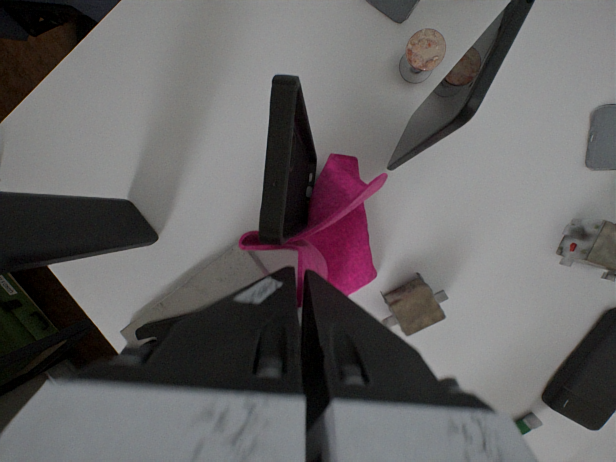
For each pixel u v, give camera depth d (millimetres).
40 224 175
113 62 262
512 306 262
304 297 96
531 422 265
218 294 272
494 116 241
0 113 1126
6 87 1109
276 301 72
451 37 235
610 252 221
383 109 248
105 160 277
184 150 268
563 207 246
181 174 272
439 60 215
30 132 279
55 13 831
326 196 226
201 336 51
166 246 284
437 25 235
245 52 251
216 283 271
